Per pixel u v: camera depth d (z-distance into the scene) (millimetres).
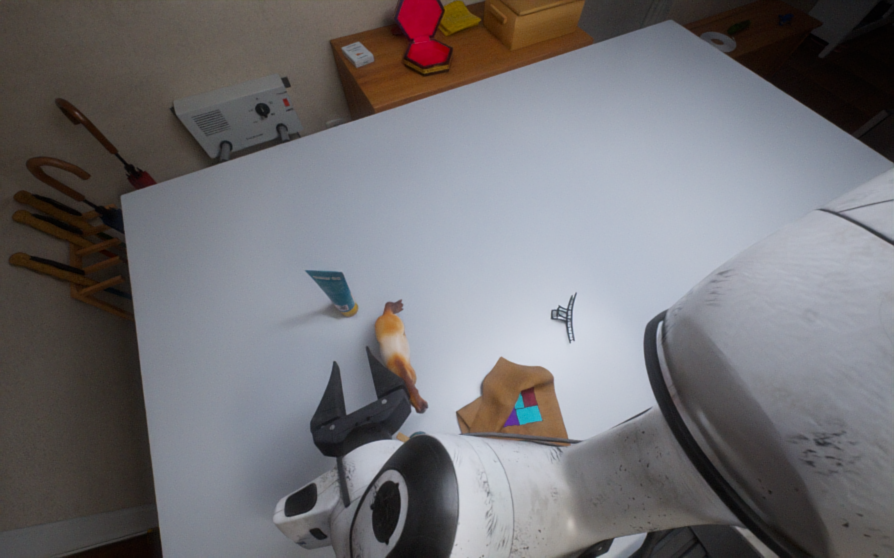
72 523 821
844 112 2471
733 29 2038
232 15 1051
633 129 987
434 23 1161
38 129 1041
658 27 1259
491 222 814
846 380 84
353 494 283
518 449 268
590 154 933
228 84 1192
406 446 240
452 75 1142
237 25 1076
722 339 109
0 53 887
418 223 807
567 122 993
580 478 250
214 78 1158
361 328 681
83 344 1087
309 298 709
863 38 2967
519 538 216
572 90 1066
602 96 1056
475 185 869
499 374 619
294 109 1289
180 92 1142
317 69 1295
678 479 191
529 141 951
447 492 202
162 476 553
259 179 859
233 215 804
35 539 742
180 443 577
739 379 101
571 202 850
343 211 818
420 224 806
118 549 910
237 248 761
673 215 839
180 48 1053
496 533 206
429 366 649
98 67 997
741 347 103
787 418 91
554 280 744
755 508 107
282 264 745
